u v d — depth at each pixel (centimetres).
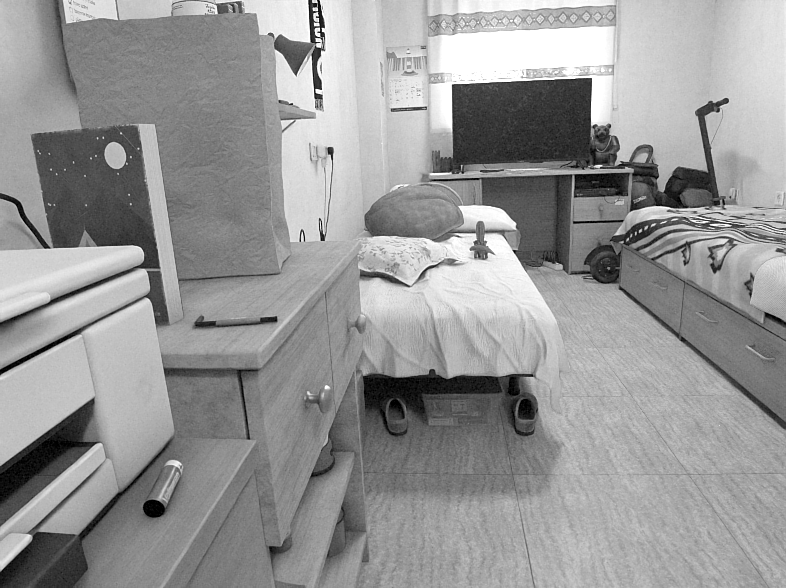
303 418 64.0
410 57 399.9
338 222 306.8
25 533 26.6
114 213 53.9
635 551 120.8
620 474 150.0
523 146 376.9
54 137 53.3
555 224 416.2
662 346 241.2
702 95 387.1
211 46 68.7
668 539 123.7
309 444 66.4
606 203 363.7
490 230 298.2
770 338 173.5
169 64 68.8
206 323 54.5
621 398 194.6
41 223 80.7
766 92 313.9
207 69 69.5
